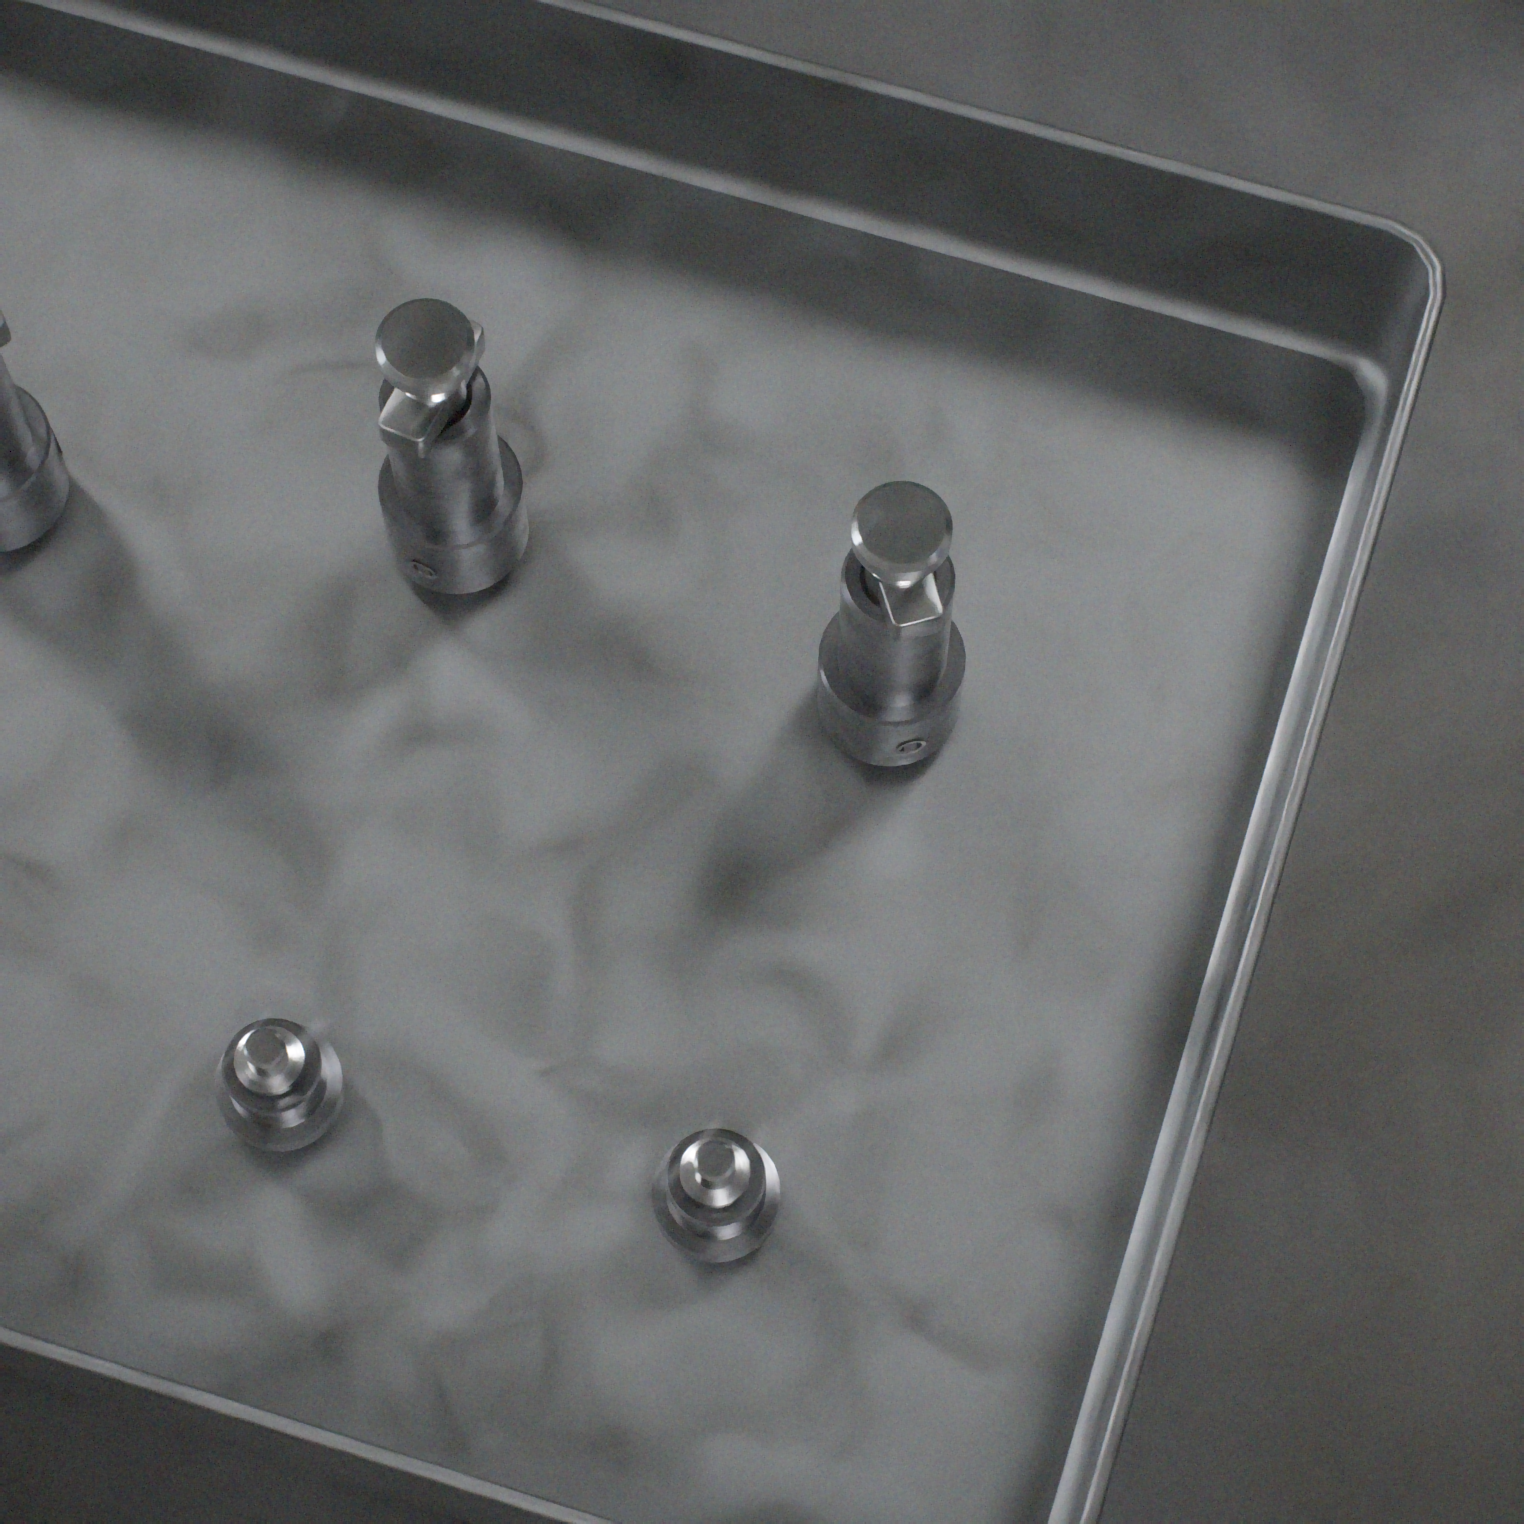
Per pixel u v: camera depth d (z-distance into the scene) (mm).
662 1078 520
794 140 555
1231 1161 516
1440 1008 524
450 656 543
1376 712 540
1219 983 524
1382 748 538
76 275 565
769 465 553
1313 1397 505
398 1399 505
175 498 552
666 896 530
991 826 533
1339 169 571
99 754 538
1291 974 526
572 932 528
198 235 567
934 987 525
